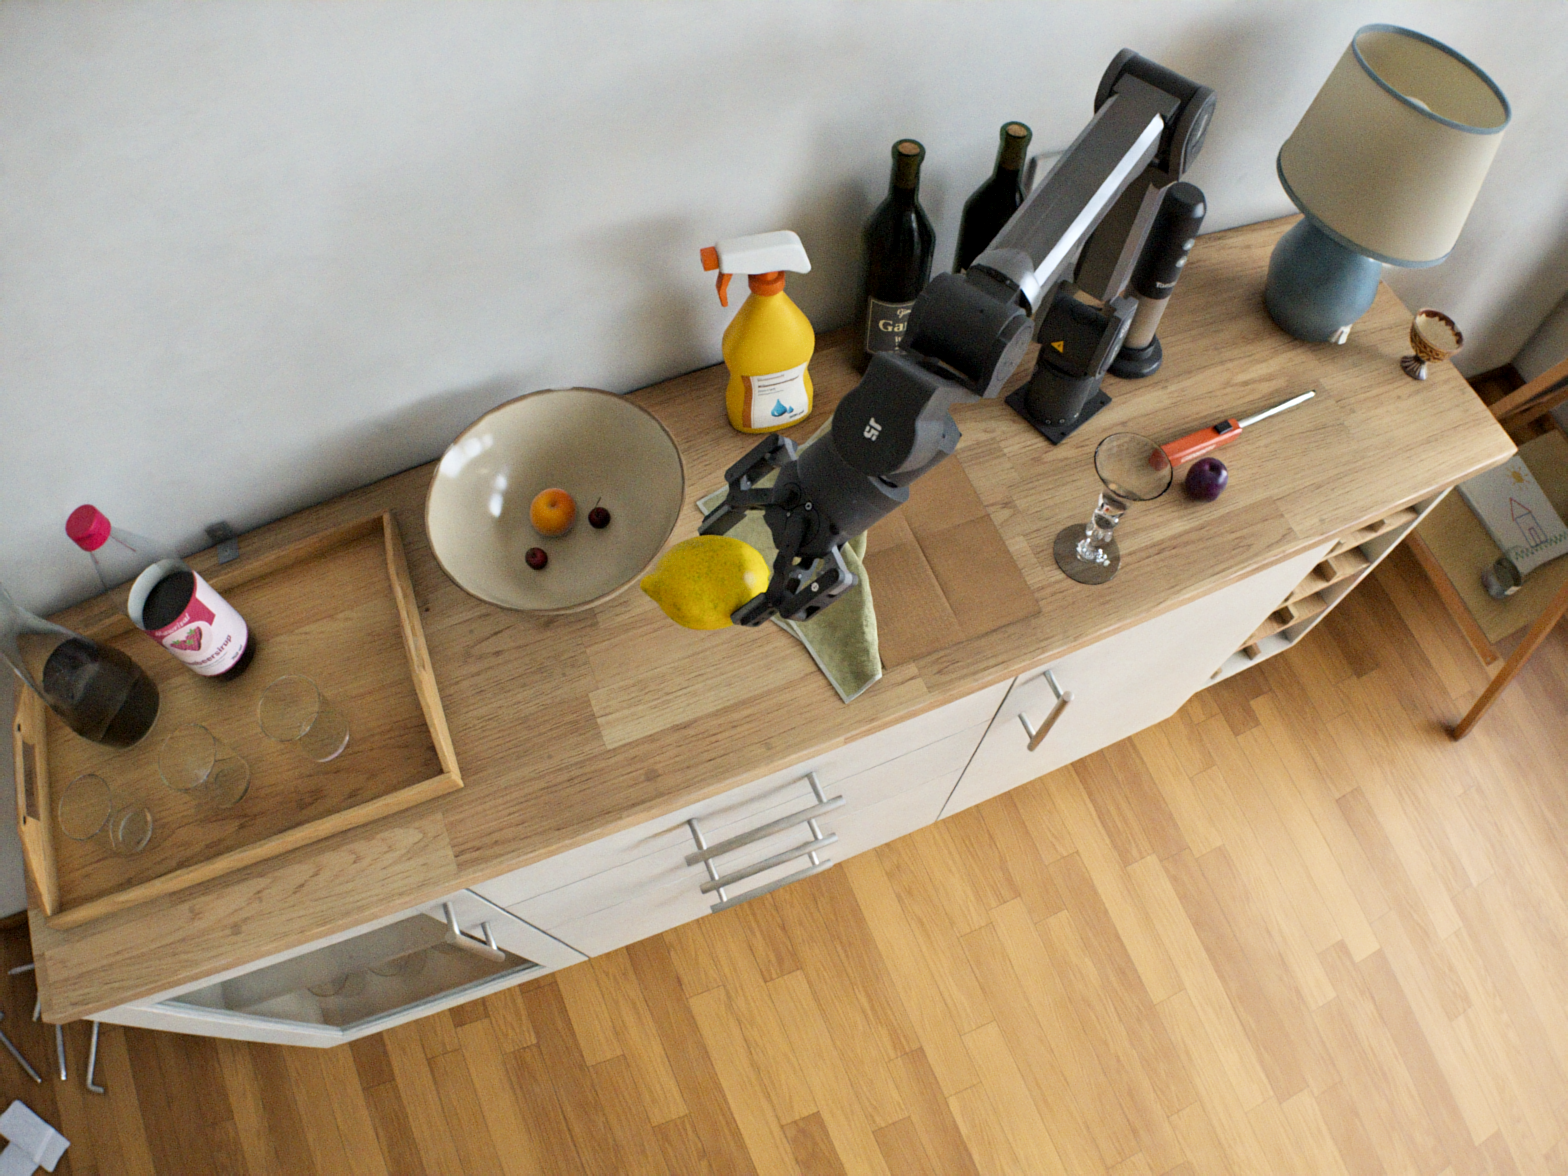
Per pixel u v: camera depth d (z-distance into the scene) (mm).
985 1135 1443
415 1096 1442
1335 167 873
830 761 968
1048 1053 1503
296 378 833
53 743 847
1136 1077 1482
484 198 760
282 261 719
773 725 889
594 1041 1500
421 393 925
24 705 826
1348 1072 1473
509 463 953
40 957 756
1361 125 823
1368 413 1074
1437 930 1582
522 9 624
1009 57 837
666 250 900
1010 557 966
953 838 1666
